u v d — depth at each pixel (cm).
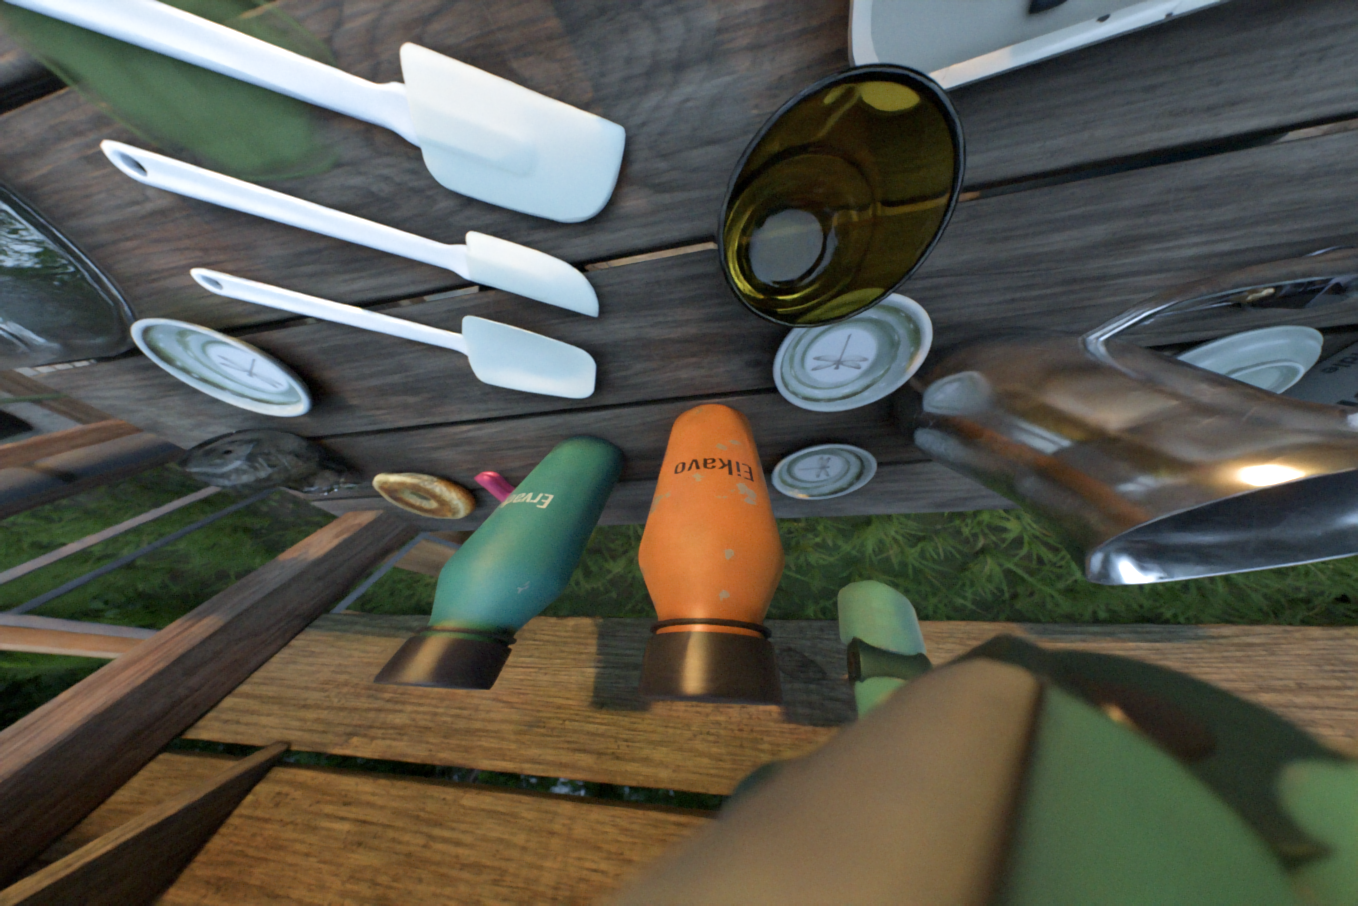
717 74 11.8
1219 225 14.5
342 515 41.7
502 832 17.8
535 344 19.6
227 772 21.1
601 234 16.0
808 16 10.7
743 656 8.9
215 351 21.9
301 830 19.2
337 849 18.2
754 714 20.9
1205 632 21.2
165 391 26.2
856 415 24.6
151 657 25.5
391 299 19.8
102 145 13.7
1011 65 9.8
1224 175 13.2
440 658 12.3
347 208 15.6
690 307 18.6
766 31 11.0
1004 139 12.7
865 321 18.0
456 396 25.1
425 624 31.2
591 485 22.8
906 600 8.7
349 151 14.0
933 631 23.7
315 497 39.6
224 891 17.4
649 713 21.8
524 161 13.2
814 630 25.1
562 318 19.5
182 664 25.6
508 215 15.5
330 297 19.2
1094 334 14.3
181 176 14.4
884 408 23.9
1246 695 18.2
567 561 18.0
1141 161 28.9
